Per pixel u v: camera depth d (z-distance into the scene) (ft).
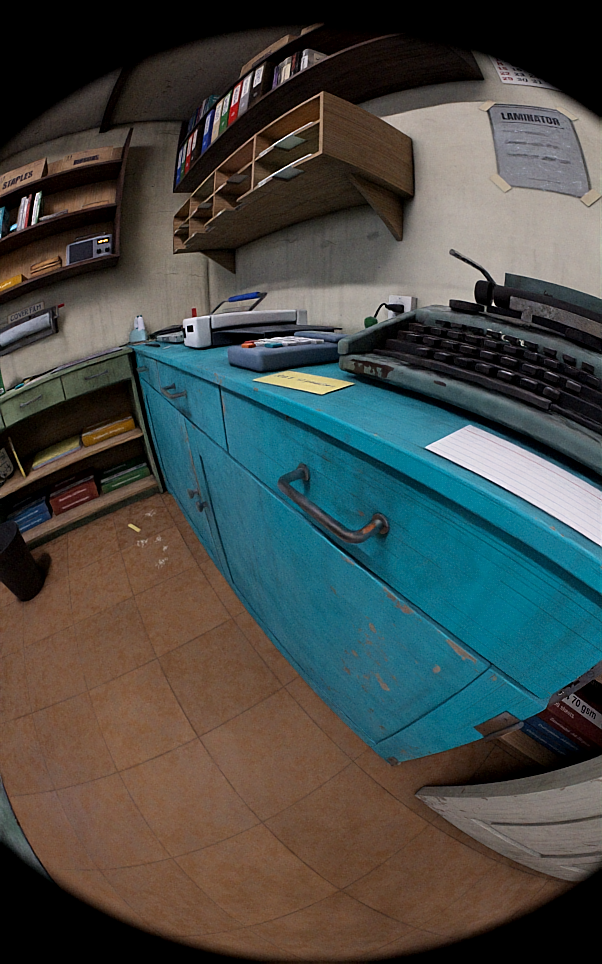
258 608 2.450
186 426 2.039
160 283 4.045
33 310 2.608
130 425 4.239
